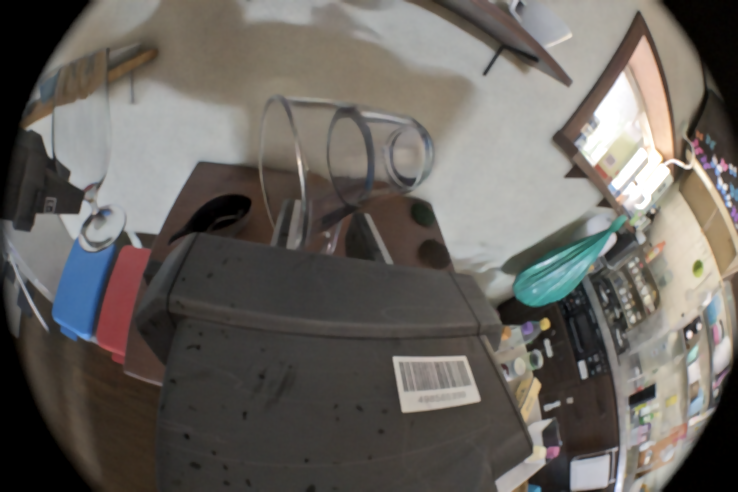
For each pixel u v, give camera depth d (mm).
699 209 347
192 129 350
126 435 343
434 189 596
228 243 52
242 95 329
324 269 58
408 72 345
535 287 823
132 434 372
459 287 72
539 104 389
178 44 196
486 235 803
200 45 219
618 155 425
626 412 477
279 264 54
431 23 265
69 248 397
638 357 746
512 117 424
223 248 50
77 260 319
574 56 266
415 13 250
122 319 360
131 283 426
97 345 496
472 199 640
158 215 505
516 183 599
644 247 850
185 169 420
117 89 188
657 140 495
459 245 834
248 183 430
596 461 436
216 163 433
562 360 1003
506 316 1501
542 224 790
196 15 167
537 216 742
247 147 423
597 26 172
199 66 252
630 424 434
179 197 344
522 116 420
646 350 706
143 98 244
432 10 244
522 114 415
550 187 620
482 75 347
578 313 977
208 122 351
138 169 368
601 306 865
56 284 281
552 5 181
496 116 424
